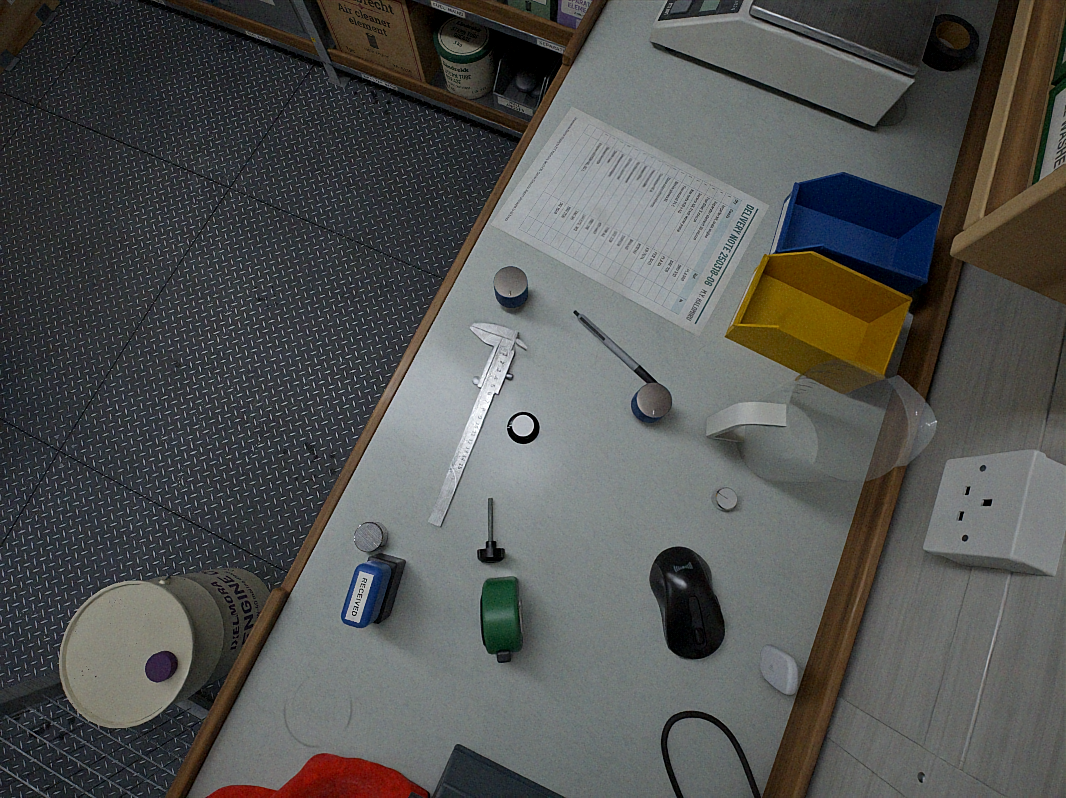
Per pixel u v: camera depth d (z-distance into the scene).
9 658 1.329
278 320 1.546
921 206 0.576
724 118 0.680
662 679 0.528
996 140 0.283
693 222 0.644
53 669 1.324
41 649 1.335
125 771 1.272
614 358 0.605
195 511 1.419
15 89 1.741
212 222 1.620
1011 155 0.264
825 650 0.509
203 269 1.584
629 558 0.555
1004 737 0.326
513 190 0.654
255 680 0.526
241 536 1.405
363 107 1.718
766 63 0.648
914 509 0.505
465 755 0.490
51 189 1.649
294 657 0.531
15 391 1.495
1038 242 0.250
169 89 1.737
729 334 0.599
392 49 1.522
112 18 1.810
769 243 0.639
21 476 1.438
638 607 0.543
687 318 0.615
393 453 0.579
